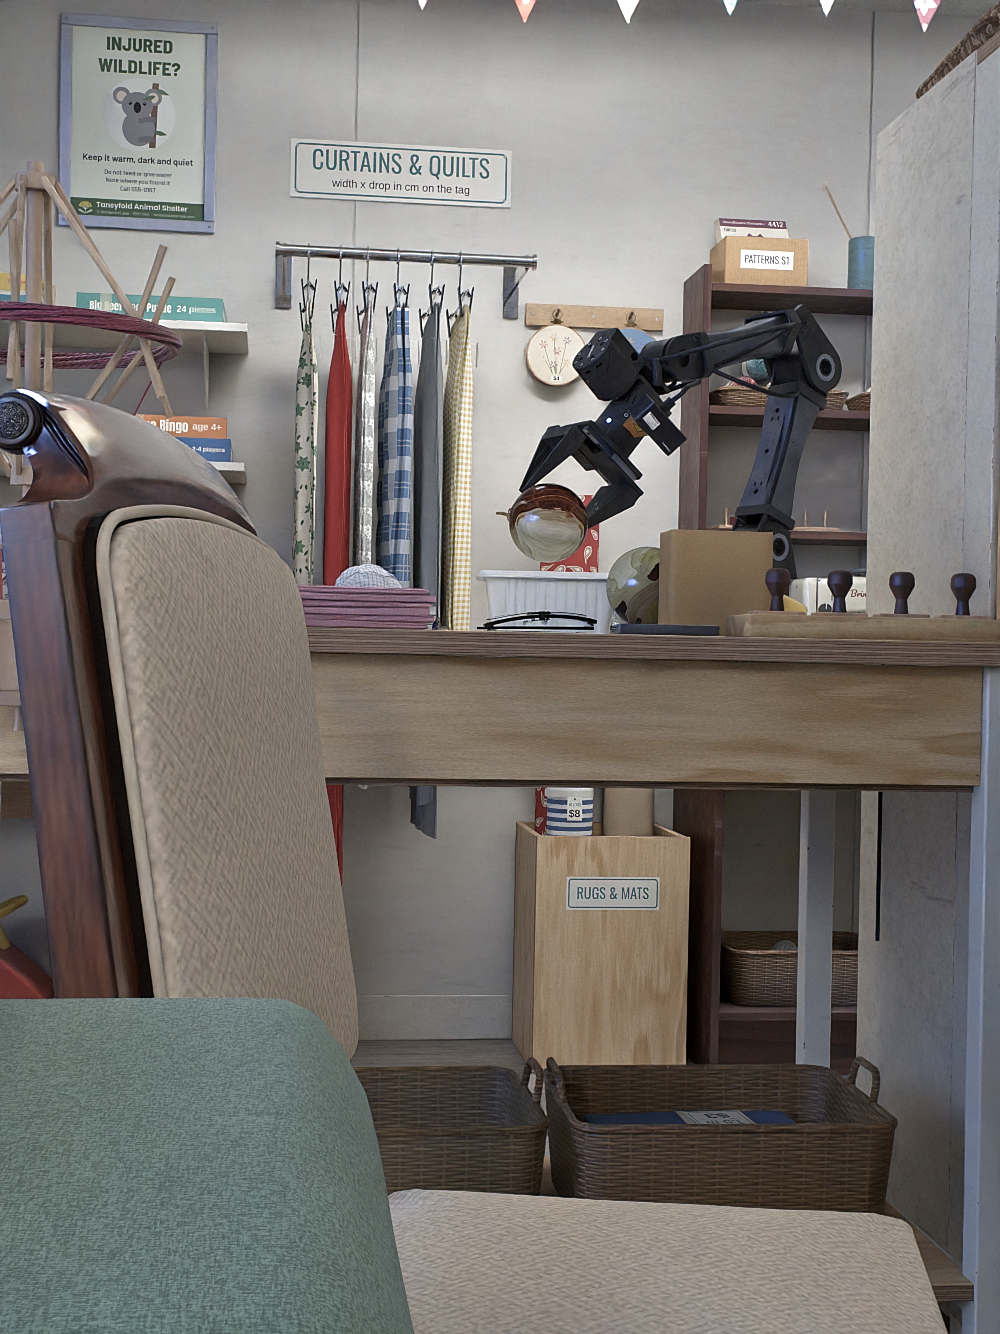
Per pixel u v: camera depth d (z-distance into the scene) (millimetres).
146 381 4008
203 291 4022
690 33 4154
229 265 4029
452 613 3686
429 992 4100
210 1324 304
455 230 4091
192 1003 575
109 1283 320
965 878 2247
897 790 1956
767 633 1905
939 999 2328
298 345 4049
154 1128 424
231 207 4028
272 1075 481
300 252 3769
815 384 2458
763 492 2439
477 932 4113
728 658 1875
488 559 4107
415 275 4080
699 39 4156
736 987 3846
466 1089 2291
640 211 4143
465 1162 2002
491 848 4115
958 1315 2247
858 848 4223
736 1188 2042
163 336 1804
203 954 994
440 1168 1998
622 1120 2225
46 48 3975
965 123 2303
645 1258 1172
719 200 4166
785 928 4203
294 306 4047
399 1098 2278
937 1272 1981
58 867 932
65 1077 473
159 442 1183
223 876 1029
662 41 4146
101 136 3987
